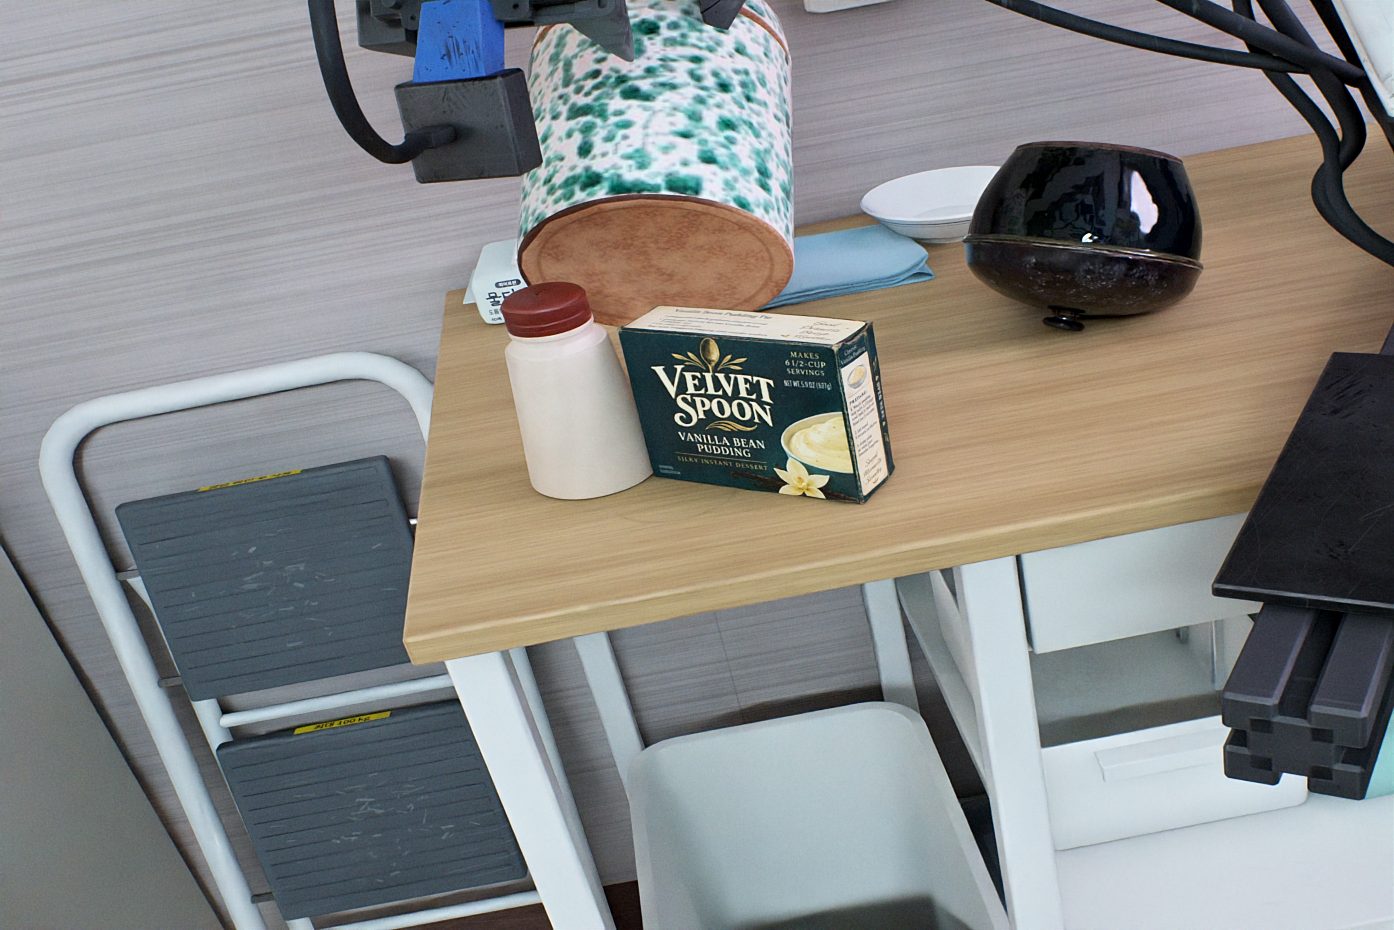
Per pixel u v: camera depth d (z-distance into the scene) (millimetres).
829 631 1241
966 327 833
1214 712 976
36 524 1116
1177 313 803
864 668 1265
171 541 1070
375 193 1010
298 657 1105
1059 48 1003
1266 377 718
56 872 1052
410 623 644
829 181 1037
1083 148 749
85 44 941
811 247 976
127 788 1203
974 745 992
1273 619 482
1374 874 832
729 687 1261
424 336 1068
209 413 1083
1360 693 442
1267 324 772
